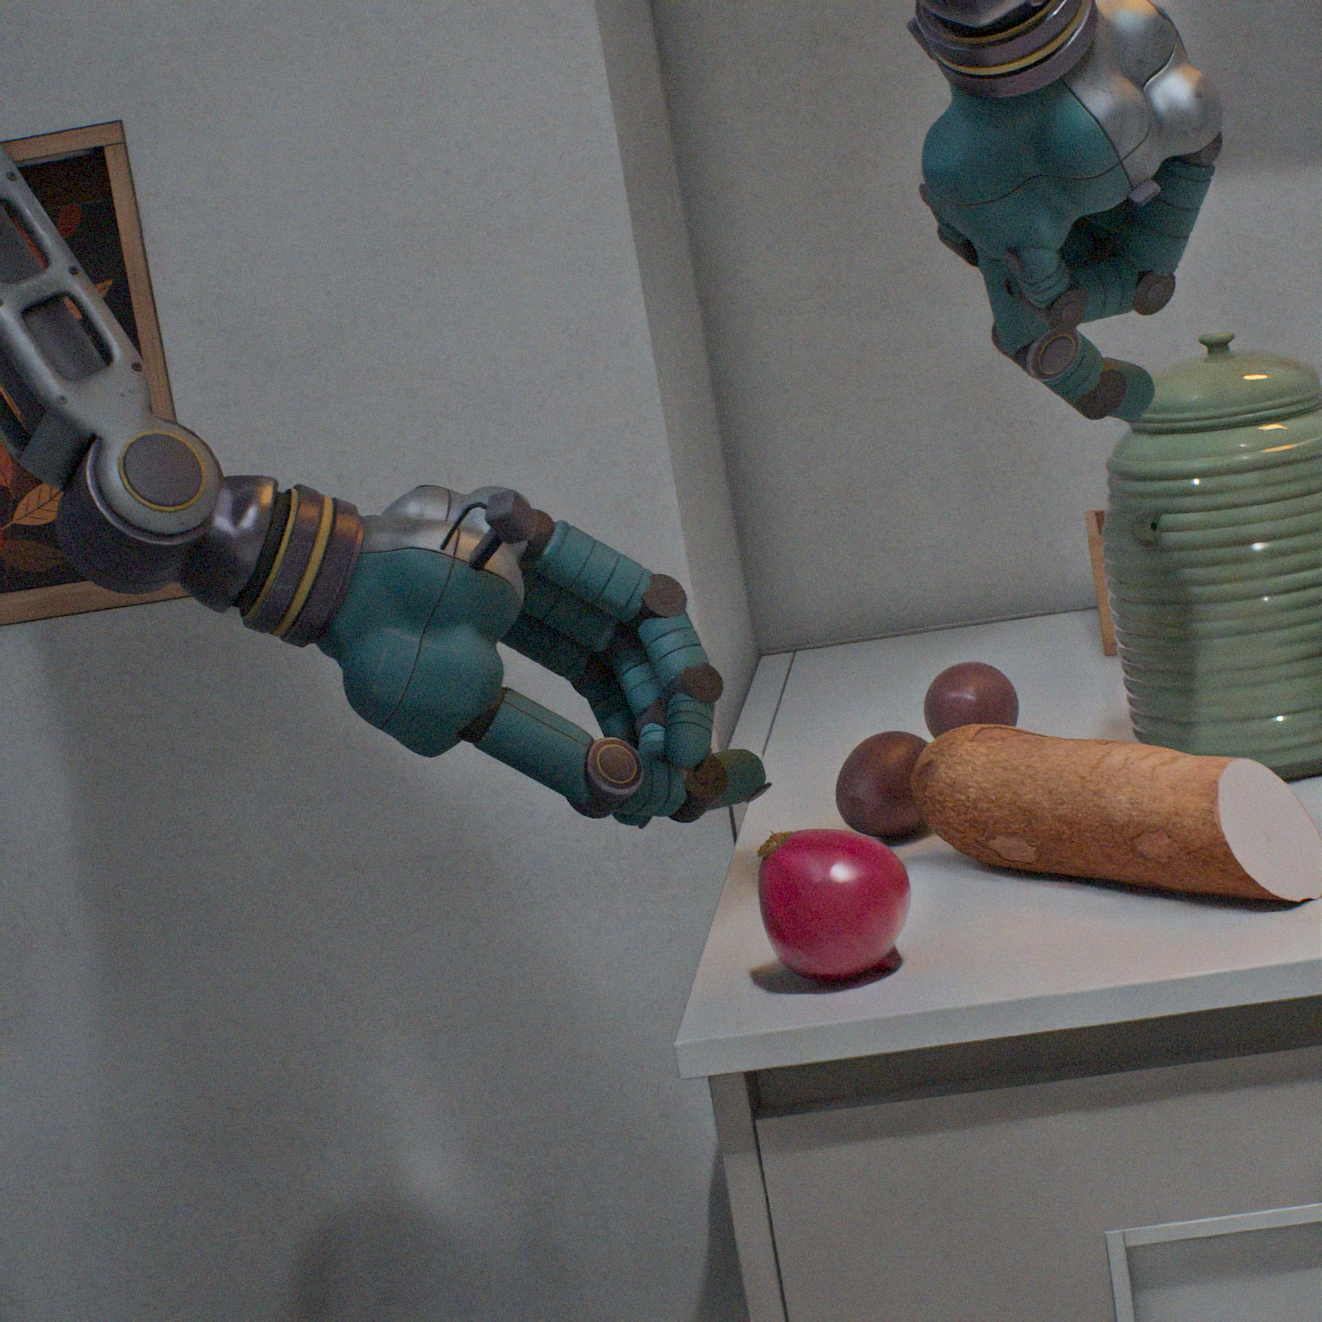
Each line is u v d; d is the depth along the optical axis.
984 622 2.573
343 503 1.853
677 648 1.883
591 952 2.288
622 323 2.203
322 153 2.201
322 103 2.195
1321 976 1.597
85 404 1.806
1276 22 2.470
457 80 2.183
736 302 2.553
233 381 2.237
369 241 2.209
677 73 2.524
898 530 2.574
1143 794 1.724
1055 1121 1.643
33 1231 2.371
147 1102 2.343
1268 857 1.685
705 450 2.437
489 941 2.294
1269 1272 1.655
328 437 2.238
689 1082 2.298
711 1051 1.635
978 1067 1.690
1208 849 1.682
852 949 1.662
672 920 2.277
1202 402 1.911
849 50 2.507
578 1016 2.297
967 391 2.548
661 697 1.909
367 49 2.185
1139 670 1.962
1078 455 2.548
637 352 2.205
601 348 2.207
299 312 2.223
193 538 1.805
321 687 2.271
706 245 2.547
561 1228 2.329
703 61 2.520
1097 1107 1.639
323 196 2.207
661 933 2.280
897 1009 1.628
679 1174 2.312
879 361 2.550
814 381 2.558
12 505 2.321
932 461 2.561
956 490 2.563
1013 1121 1.645
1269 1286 1.658
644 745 1.899
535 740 1.855
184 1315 2.371
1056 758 1.790
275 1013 2.320
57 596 2.277
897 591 2.583
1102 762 1.762
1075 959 1.660
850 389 2.557
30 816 2.311
